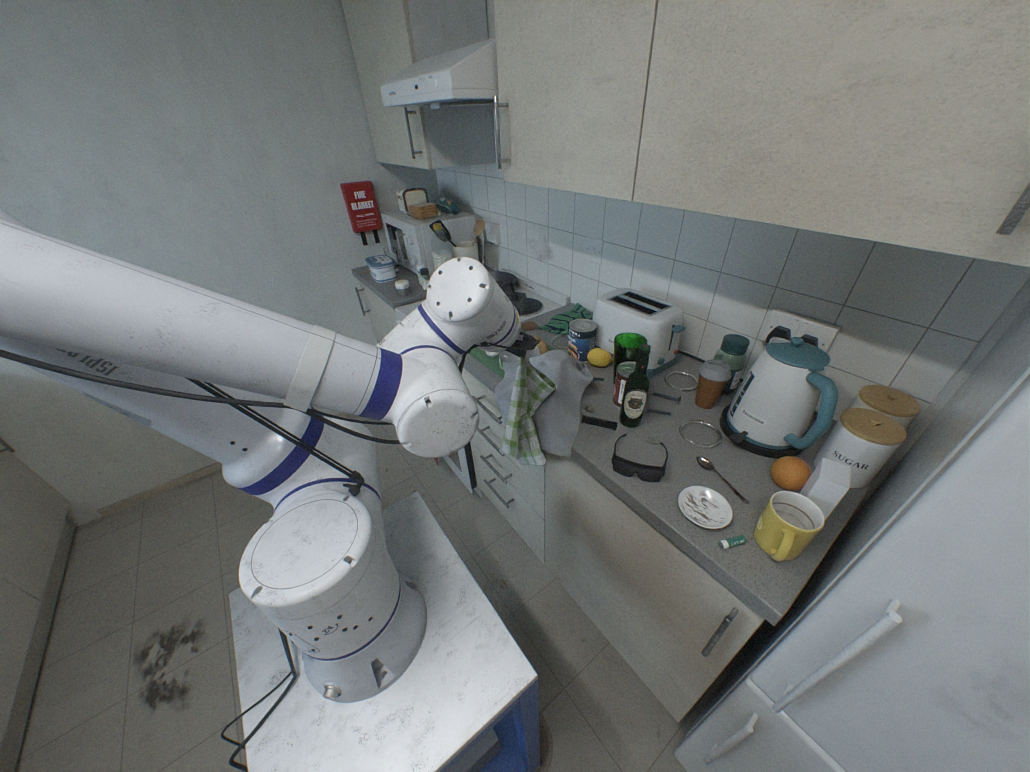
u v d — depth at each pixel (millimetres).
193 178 1505
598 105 788
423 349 499
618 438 880
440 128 1428
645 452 871
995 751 396
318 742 527
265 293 1840
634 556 896
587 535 1050
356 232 1930
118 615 1460
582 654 1320
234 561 1635
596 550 1042
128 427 1746
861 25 460
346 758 513
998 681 370
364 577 475
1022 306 644
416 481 1978
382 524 582
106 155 1341
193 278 1647
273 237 1757
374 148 1822
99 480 1768
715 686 1235
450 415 434
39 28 1143
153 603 1495
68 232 1368
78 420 1624
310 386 375
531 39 857
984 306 676
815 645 532
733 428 892
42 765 1109
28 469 1582
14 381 1453
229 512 1845
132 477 1846
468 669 594
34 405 1518
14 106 1179
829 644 513
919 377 786
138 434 1782
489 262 1987
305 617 438
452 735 530
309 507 515
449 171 1957
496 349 650
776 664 607
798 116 541
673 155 705
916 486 435
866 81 475
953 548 359
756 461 839
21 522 1429
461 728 536
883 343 813
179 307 313
